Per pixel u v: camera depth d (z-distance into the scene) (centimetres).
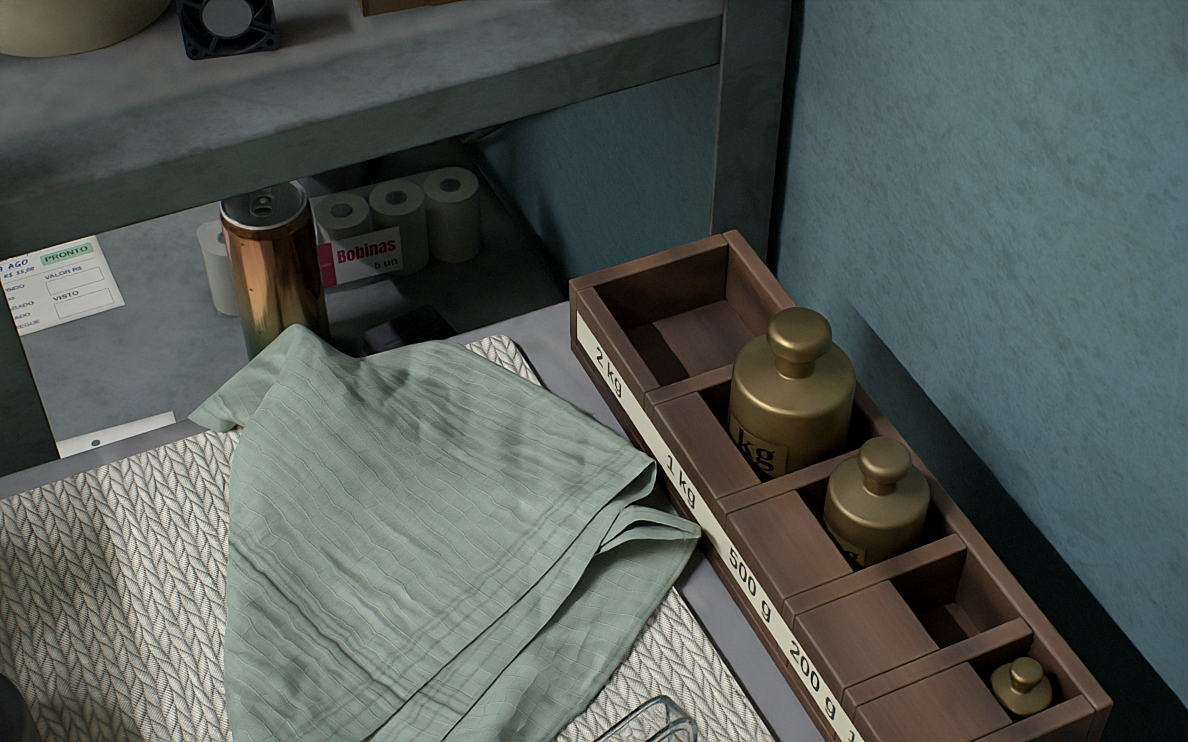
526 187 127.1
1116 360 64.9
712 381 68.9
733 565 65.0
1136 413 64.8
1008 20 64.5
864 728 58.2
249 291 108.9
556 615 65.1
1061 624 74.9
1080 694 59.0
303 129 71.2
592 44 75.2
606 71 76.4
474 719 61.2
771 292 72.7
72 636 64.3
